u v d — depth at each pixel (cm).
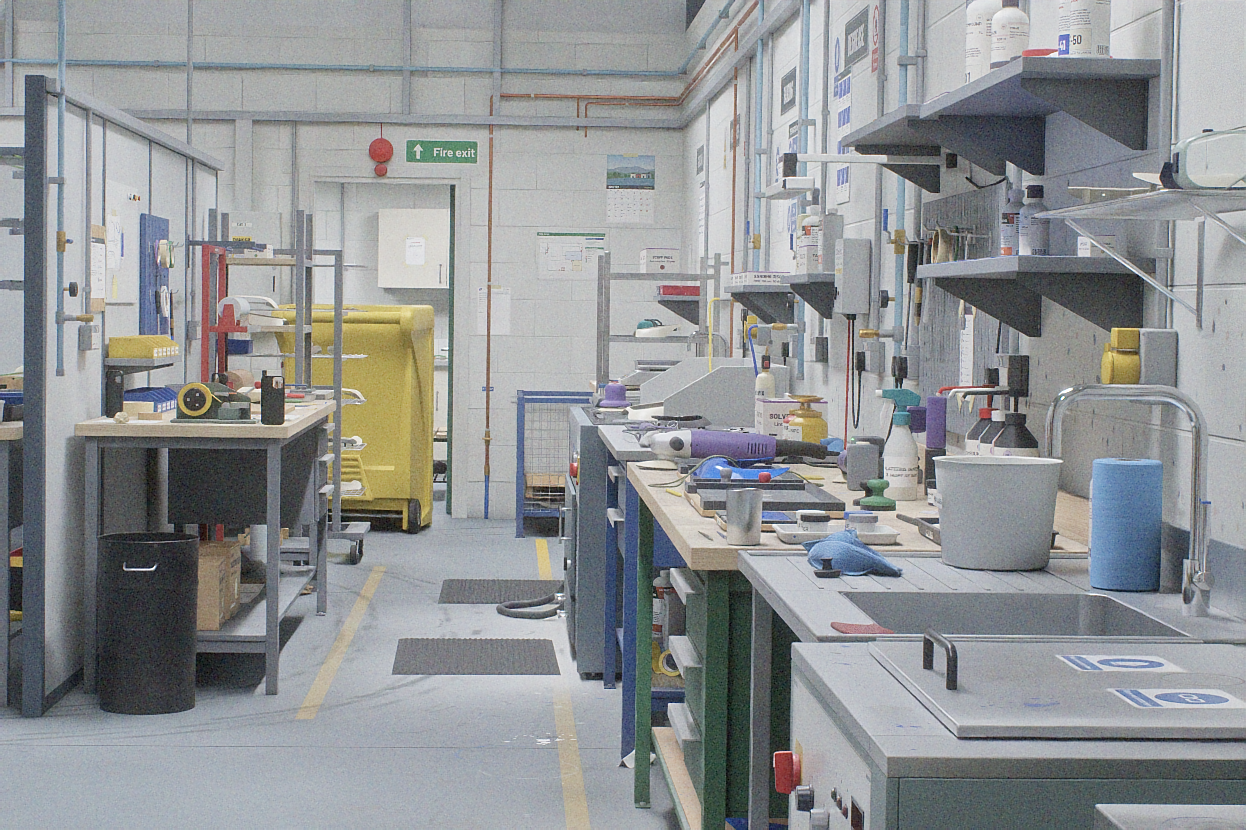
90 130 807.8
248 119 1449.1
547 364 1469.0
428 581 1129.7
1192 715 233.6
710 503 462.9
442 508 1538.7
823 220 718.0
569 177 1464.6
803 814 277.0
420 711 767.1
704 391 832.2
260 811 612.4
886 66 670.6
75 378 799.7
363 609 1021.9
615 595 821.3
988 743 224.5
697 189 1347.9
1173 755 219.8
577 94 1462.7
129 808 613.7
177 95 1451.3
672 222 1468.8
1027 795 218.1
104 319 853.6
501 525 1425.2
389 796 633.5
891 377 654.8
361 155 1457.9
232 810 613.1
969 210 535.9
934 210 580.2
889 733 229.1
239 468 954.2
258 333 1459.9
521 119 1456.7
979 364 522.2
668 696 690.8
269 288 1445.9
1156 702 240.9
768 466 571.0
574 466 840.2
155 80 1450.3
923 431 559.2
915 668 261.8
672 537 452.9
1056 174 459.5
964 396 447.8
